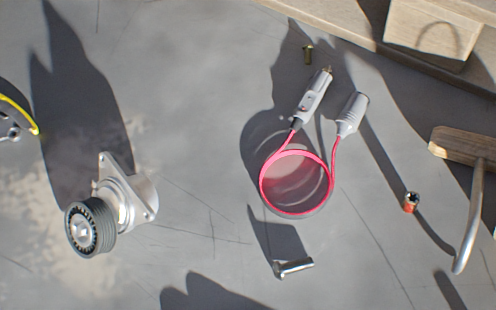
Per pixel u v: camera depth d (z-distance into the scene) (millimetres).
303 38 951
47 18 973
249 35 955
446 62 890
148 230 854
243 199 866
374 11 941
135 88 928
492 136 890
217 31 958
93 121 911
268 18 964
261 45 948
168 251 843
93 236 805
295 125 886
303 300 817
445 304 811
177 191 872
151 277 832
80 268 837
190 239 848
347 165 880
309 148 890
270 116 908
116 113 915
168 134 902
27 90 931
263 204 863
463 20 814
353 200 862
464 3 792
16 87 933
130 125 908
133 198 797
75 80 935
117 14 973
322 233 847
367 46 936
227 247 843
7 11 979
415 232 845
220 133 900
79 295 826
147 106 918
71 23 969
